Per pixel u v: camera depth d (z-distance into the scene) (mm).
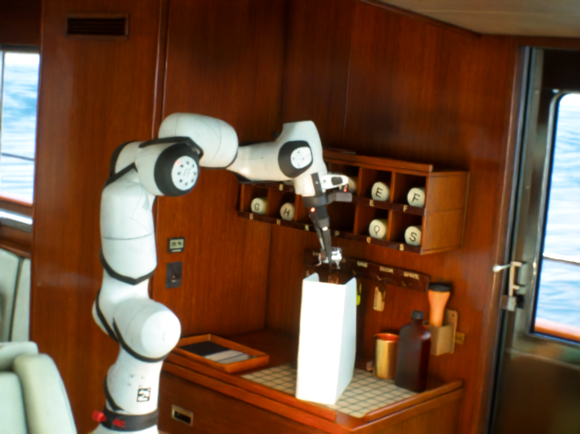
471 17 2178
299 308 2926
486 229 2485
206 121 2045
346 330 2374
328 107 2812
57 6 2841
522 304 2504
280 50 2895
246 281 2929
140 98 2603
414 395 2376
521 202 2492
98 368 2794
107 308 1996
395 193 2440
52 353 2948
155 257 1983
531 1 1839
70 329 2876
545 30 2226
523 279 2499
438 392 2449
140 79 2600
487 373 2522
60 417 1630
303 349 2329
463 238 2532
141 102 2601
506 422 2550
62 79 2839
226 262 2850
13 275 3784
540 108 2441
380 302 2667
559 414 2444
